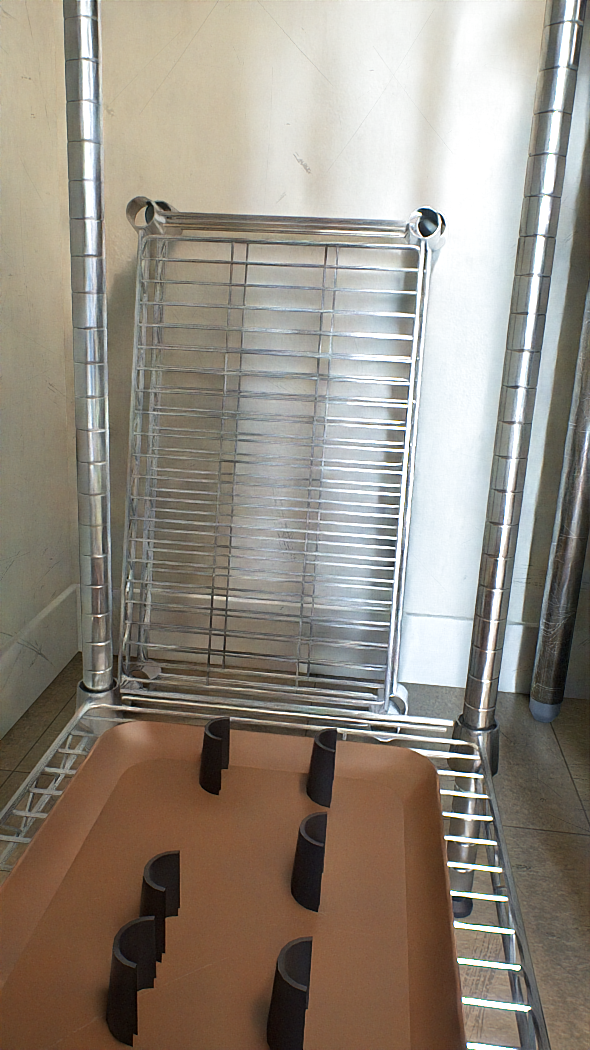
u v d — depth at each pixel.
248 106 0.941
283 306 0.998
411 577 1.074
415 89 0.916
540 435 1.004
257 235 0.979
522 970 0.417
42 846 0.463
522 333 0.555
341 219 0.885
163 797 0.530
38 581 1.020
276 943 0.415
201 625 1.116
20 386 0.927
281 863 0.474
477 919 0.685
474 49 0.898
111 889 0.447
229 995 0.383
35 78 0.906
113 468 1.082
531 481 1.020
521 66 0.897
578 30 0.504
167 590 0.991
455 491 1.035
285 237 0.976
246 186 0.965
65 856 0.468
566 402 0.989
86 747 0.691
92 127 0.554
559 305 0.960
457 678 1.092
